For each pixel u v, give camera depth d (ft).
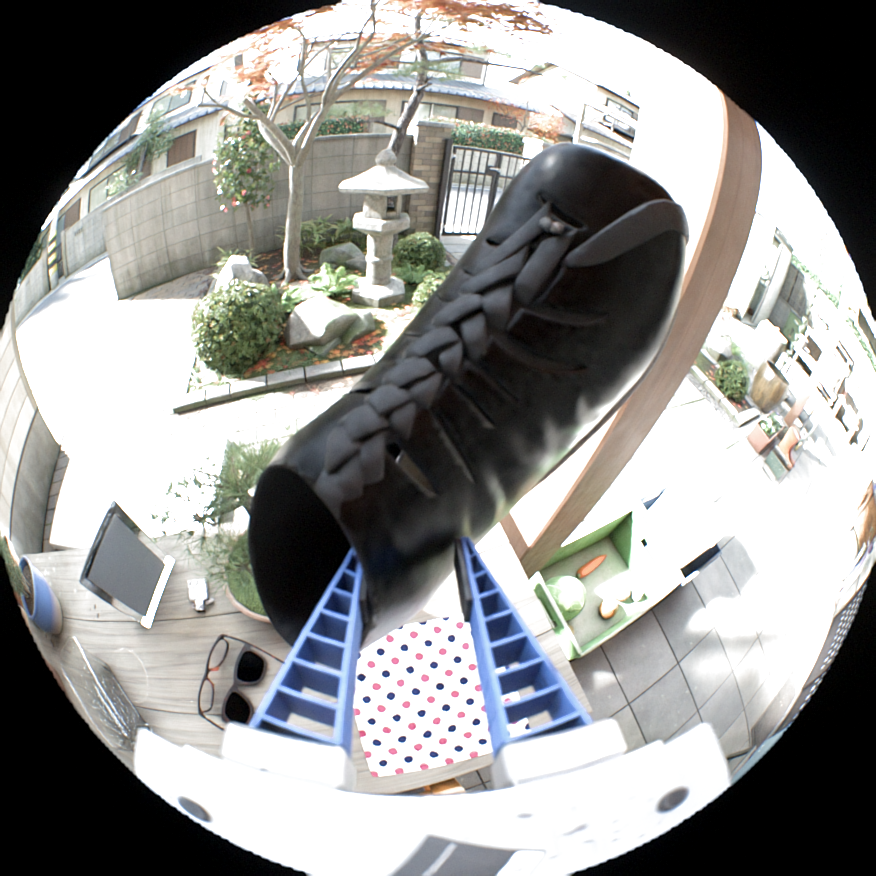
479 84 24.863
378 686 1.252
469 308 0.365
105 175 10.971
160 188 6.175
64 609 0.932
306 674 0.239
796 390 7.965
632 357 0.390
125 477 3.969
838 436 8.761
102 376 5.593
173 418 5.076
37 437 3.149
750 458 6.156
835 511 5.353
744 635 3.438
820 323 10.403
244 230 9.043
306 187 8.826
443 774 0.996
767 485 5.658
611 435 1.229
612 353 0.381
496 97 22.831
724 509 3.189
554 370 0.392
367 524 0.312
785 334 12.902
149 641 1.110
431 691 1.263
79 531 3.143
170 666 1.069
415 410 0.342
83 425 4.620
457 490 0.380
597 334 0.369
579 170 0.317
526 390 0.378
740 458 6.095
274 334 6.119
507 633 0.318
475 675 1.327
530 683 0.264
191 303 7.709
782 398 6.933
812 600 3.551
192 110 12.955
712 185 0.507
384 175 5.480
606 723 0.176
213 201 7.696
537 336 0.367
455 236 12.185
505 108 24.566
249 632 1.308
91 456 4.049
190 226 7.913
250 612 1.238
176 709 0.923
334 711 0.201
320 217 9.867
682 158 0.543
